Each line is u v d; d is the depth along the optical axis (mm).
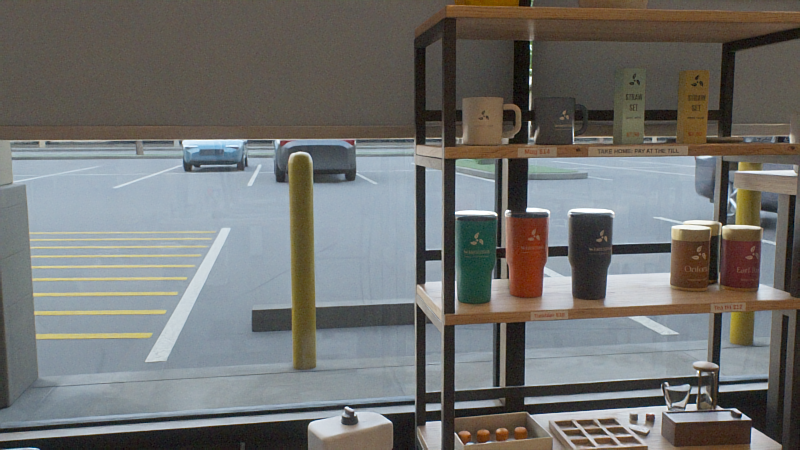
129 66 1555
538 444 1507
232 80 1592
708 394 1812
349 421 1463
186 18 1562
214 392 3205
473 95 1683
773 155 1556
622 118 1473
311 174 3420
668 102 1762
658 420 1716
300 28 1602
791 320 1512
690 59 1758
